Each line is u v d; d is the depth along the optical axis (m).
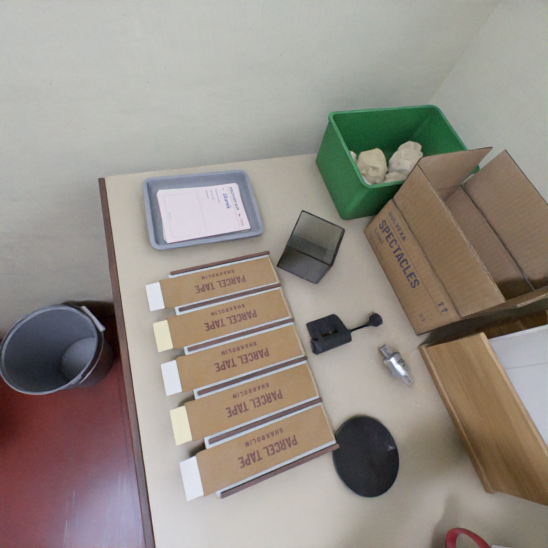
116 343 1.190
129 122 0.495
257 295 0.464
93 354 0.889
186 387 0.395
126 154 0.550
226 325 0.437
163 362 0.426
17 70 0.385
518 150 0.517
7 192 0.548
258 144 0.624
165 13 0.377
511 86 0.507
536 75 0.472
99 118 0.474
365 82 0.563
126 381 0.409
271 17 0.417
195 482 0.356
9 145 0.470
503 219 0.478
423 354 0.490
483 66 0.542
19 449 1.007
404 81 0.588
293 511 0.382
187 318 0.432
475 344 0.397
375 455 0.417
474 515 0.416
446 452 0.443
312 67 0.503
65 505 0.971
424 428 0.451
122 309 0.447
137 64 0.420
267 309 0.458
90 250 0.786
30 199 0.578
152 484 0.369
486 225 0.505
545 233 0.432
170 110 0.498
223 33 0.417
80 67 0.403
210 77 0.468
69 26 0.361
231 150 0.617
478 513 0.418
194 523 0.361
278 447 0.386
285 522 0.376
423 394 0.472
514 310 0.581
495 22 0.509
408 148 0.620
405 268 0.495
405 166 0.584
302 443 0.392
